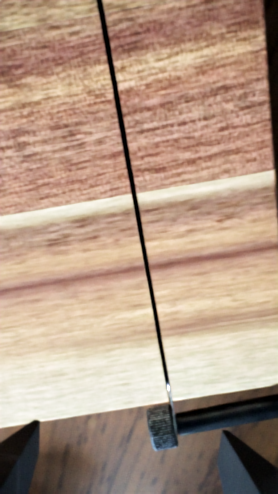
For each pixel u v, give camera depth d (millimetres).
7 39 141
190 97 148
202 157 155
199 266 169
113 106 149
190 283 171
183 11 140
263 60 145
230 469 139
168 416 200
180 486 234
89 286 170
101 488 233
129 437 223
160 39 142
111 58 152
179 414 204
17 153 153
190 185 158
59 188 157
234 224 164
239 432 223
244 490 129
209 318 176
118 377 184
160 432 198
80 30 141
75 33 141
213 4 139
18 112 148
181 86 147
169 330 178
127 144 163
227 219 163
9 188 157
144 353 181
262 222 164
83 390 186
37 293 171
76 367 182
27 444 134
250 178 158
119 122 156
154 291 172
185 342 180
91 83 146
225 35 142
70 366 182
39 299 172
